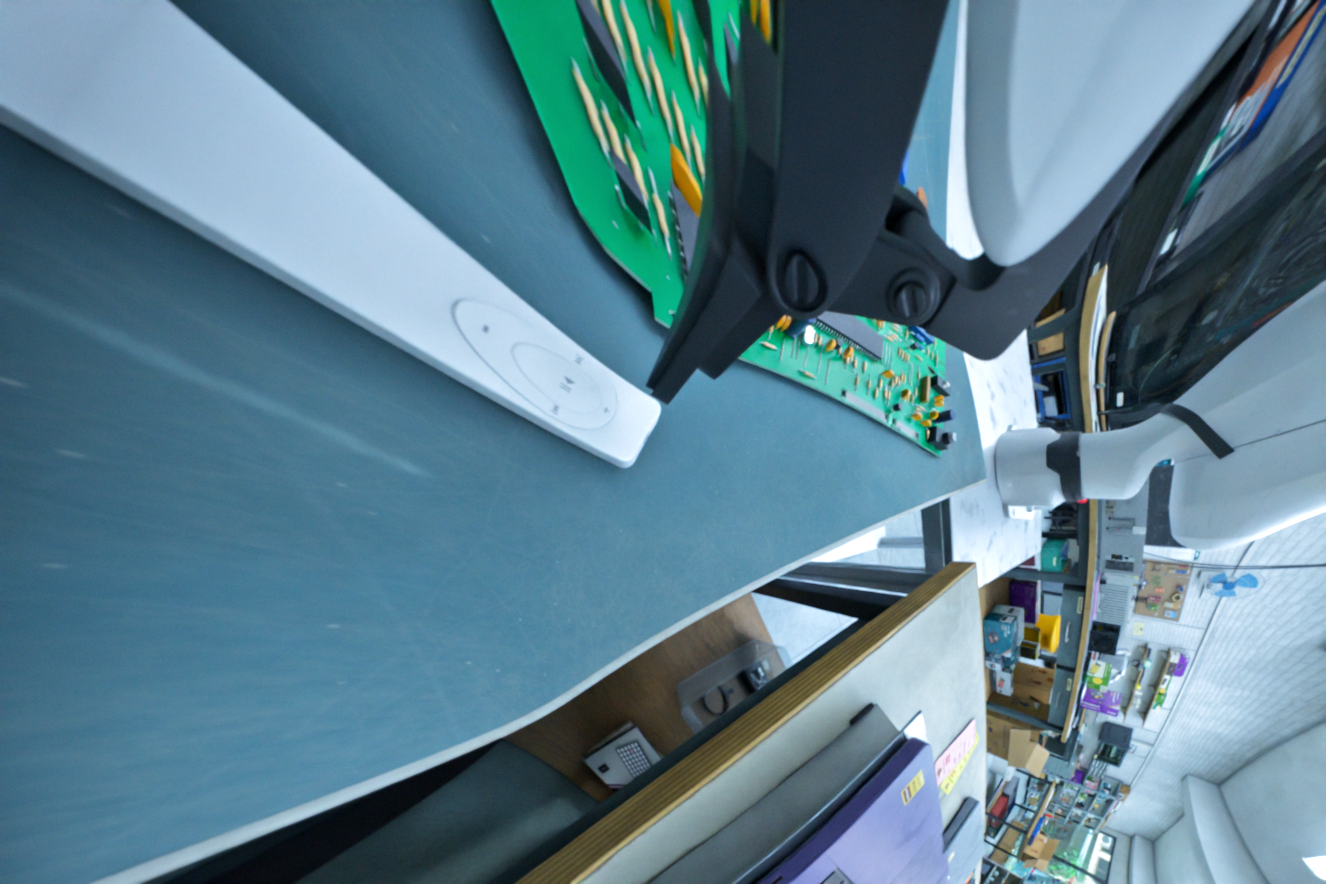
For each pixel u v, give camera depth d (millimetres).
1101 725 4268
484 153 59
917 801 187
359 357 52
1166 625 2913
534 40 60
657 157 69
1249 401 241
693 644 588
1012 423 493
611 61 62
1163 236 1530
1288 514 250
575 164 62
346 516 52
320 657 54
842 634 377
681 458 93
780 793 168
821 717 193
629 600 91
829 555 910
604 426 66
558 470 66
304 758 56
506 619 64
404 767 61
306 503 51
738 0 80
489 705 64
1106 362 870
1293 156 1434
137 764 51
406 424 54
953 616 293
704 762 152
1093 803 4557
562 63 62
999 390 441
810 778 176
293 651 53
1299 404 231
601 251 66
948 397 198
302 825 251
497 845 353
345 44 54
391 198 50
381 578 54
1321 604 2052
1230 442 252
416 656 57
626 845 110
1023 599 1965
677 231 70
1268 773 2654
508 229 59
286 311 50
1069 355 770
